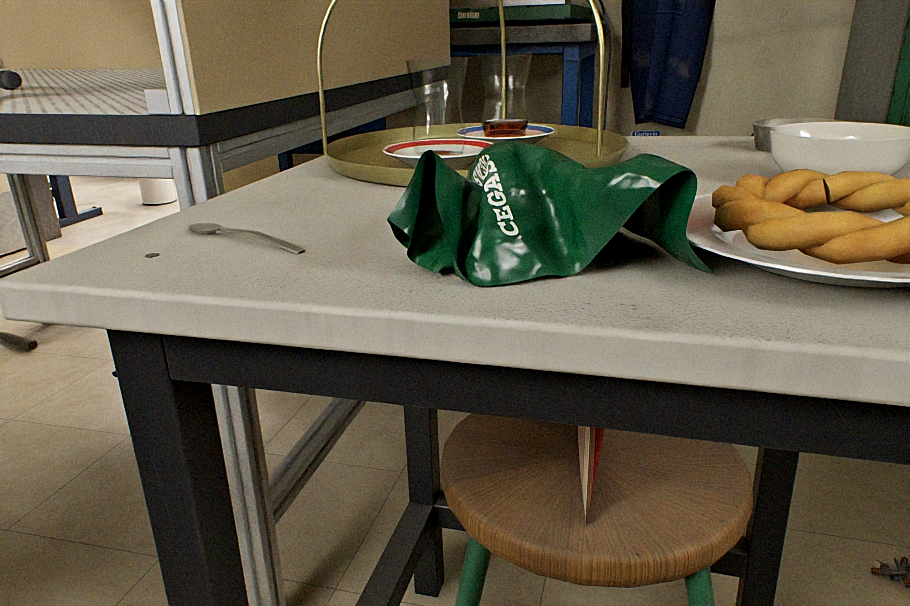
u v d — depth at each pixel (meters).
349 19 1.113
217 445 0.484
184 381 0.443
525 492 0.637
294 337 0.356
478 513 0.612
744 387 0.302
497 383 0.368
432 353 0.337
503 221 0.372
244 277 0.390
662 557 0.559
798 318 0.314
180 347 0.417
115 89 1.159
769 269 0.364
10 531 1.308
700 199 0.457
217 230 0.471
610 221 0.351
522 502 0.624
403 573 0.926
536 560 0.572
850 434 0.328
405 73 1.392
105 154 0.811
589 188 0.356
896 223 0.324
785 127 0.596
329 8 0.639
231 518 0.509
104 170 0.820
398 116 2.488
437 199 0.368
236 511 0.971
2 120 0.817
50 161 0.844
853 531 1.240
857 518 1.271
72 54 1.966
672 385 0.342
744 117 2.193
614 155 0.638
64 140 0.806
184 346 0.416
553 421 0.368
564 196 0.373
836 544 1.210
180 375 0.425
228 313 0.361
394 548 0.965
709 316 0.319
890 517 1.273
